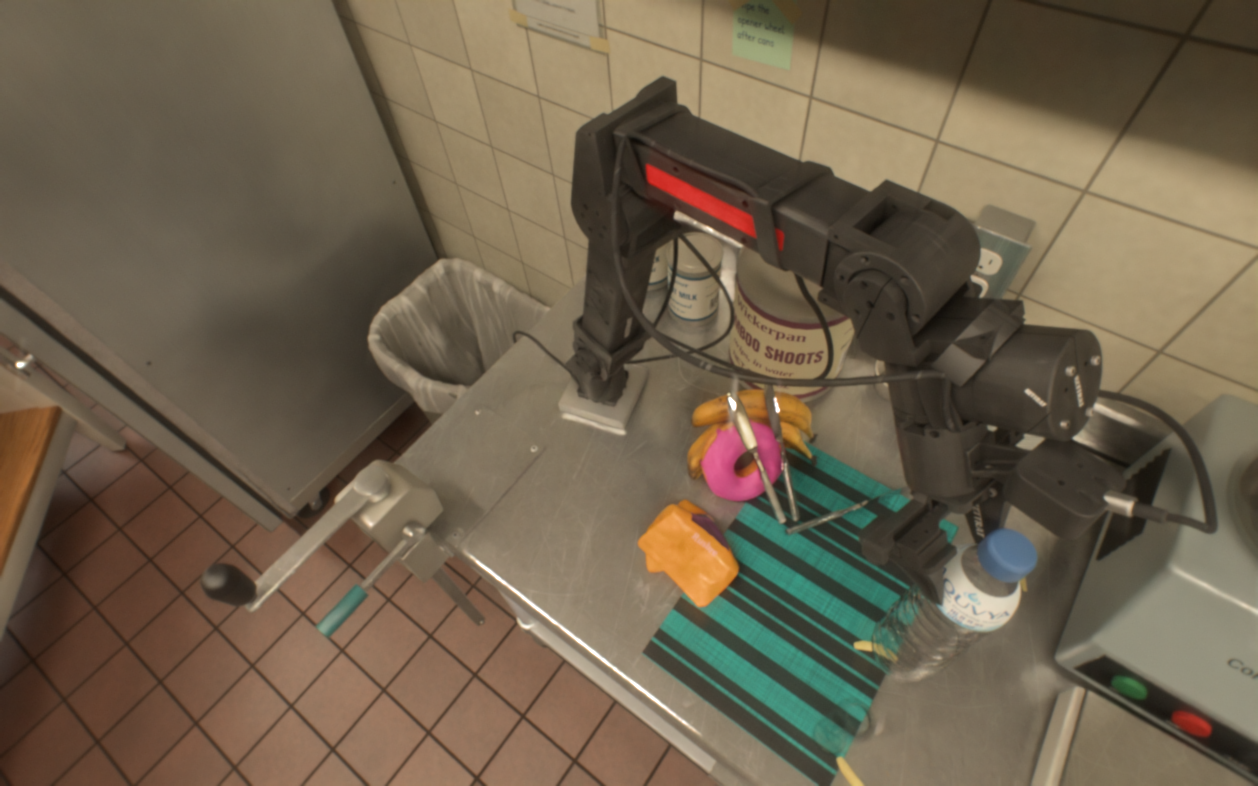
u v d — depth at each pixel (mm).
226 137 1097
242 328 1288
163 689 1579
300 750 1491
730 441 755
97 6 891
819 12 688
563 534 798
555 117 1060
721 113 856
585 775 1438
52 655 1637
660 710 688
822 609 732
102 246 1026
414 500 727
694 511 786
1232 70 528
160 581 1729
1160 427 773
